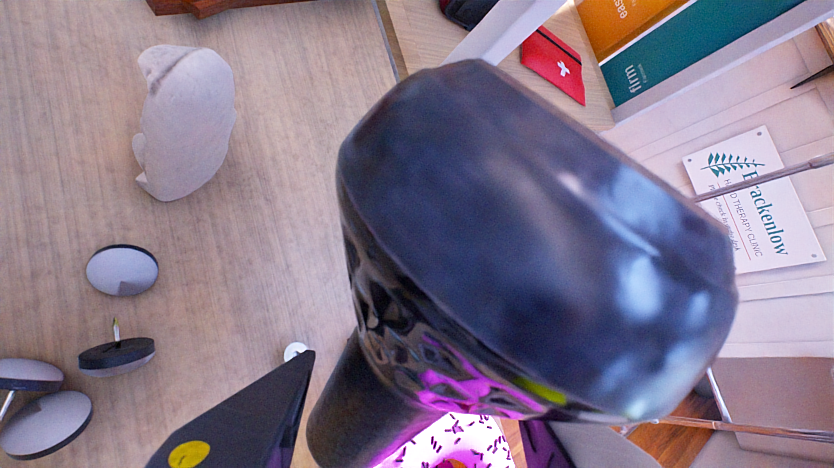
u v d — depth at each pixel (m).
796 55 1.402
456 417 0.208
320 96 0.329
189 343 0.228
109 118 0.238
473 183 0.062
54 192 0.213
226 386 0.232
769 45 0.532
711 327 0.065
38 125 0.218
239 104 0.287
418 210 0.065
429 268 0.063
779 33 0.516
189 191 0.244
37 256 0.202
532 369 0.061
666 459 1.847
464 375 0.072
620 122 0.701
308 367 0.133
